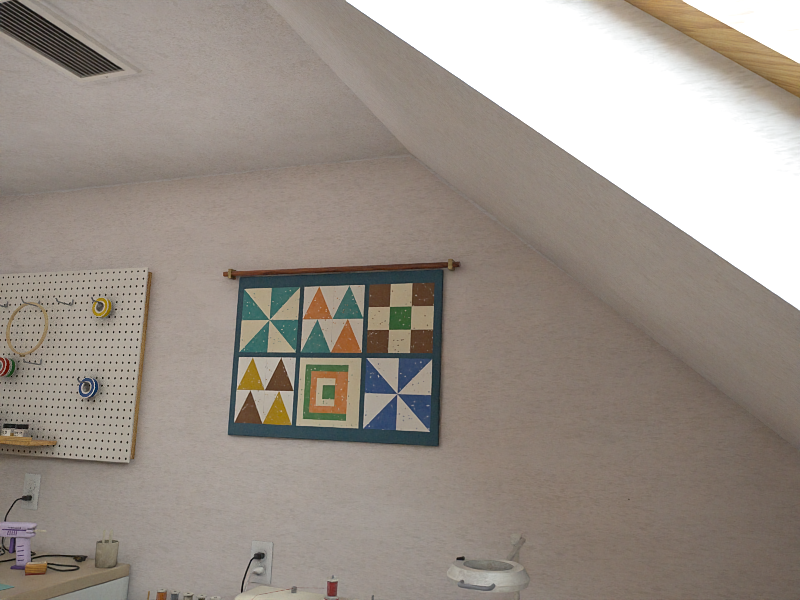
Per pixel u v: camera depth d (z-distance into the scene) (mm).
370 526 1859
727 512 1568
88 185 2404
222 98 1682
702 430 1613
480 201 1758
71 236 2412
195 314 2173
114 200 2369
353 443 1915
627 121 623
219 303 2148
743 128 588
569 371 1742
